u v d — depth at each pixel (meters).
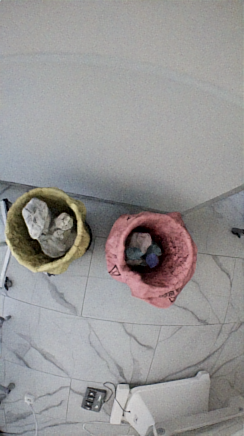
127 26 0.172
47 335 1.001
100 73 0.270
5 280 0.996
